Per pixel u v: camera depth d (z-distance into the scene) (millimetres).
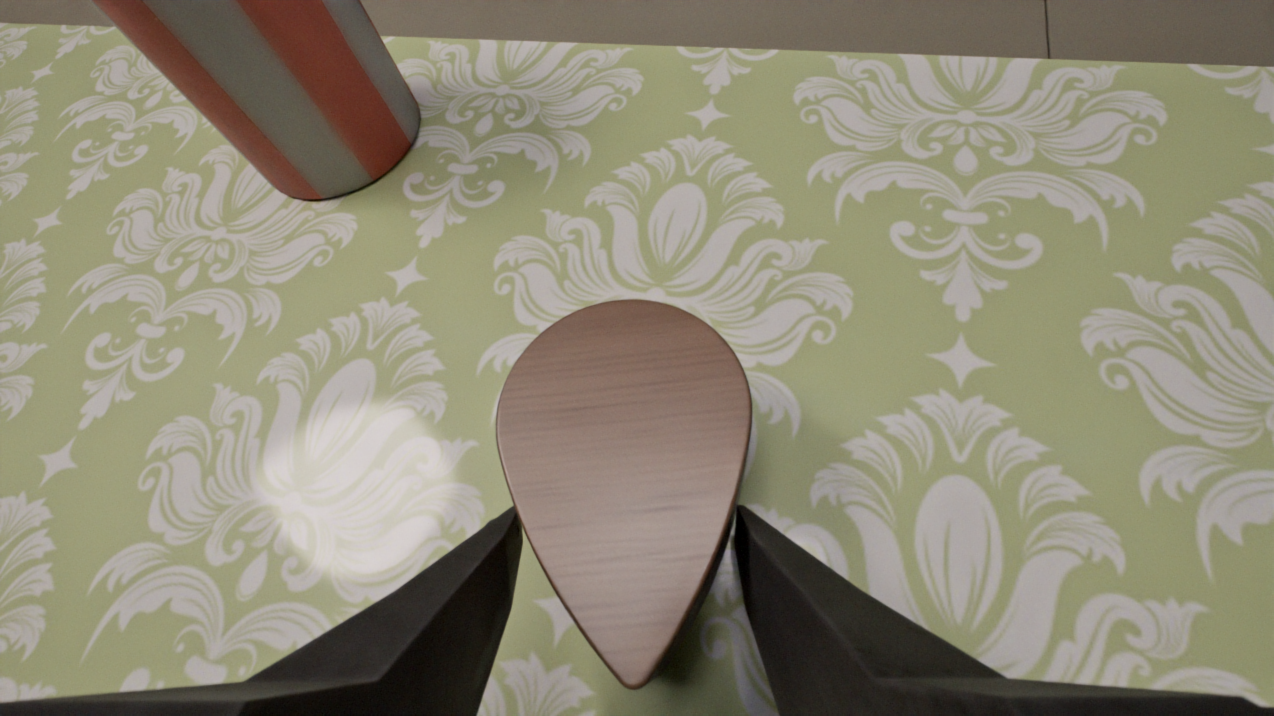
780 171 189
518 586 140
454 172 211
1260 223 156
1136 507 129
